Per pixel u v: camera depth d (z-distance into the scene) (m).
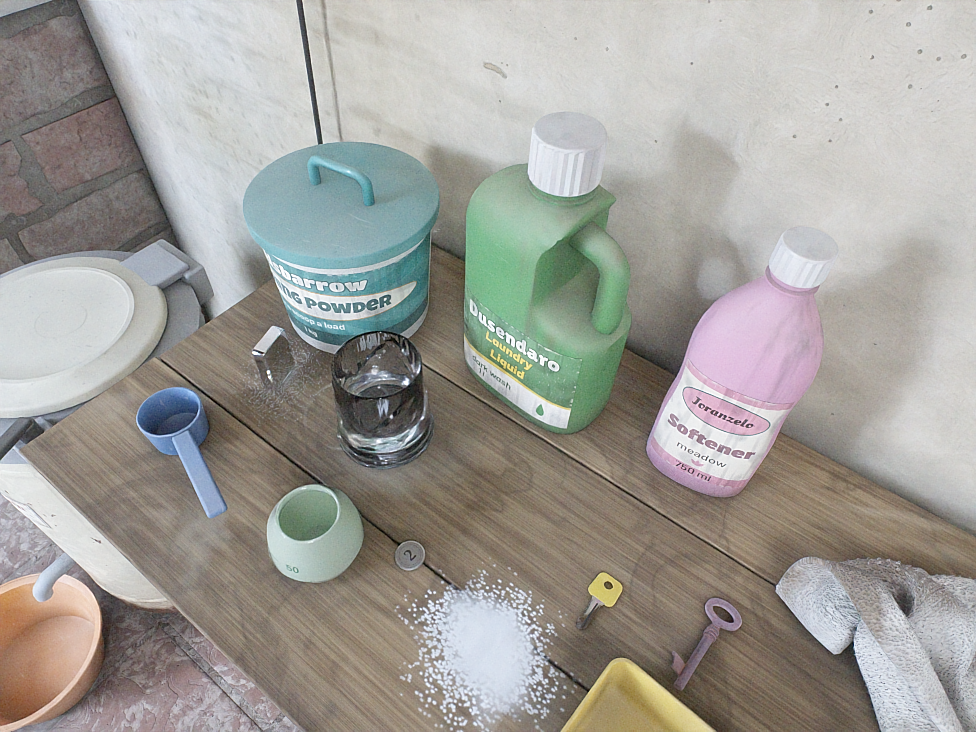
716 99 0.491
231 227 1.148
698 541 0.550
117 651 1.184
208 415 0.614
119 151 1.153
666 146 0.540
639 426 0.623
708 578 0.530
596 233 0.481
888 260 0.485
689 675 0.470
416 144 0.724
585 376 0.544
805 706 0.471
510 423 0.620
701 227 0.566
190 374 0.645
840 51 0.423
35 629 1.199
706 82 0.488
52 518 0.906
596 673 0.480
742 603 0.517
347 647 0.486
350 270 0.566
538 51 0.559
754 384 0.462
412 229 0.570
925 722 0.455
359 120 0.759
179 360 0.656
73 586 1.150
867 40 0.410
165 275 0.920
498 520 0.556
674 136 0.530
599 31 0.515
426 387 0.644
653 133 0.540
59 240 1.145
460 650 0.487
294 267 0.572
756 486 0.586
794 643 0.499
